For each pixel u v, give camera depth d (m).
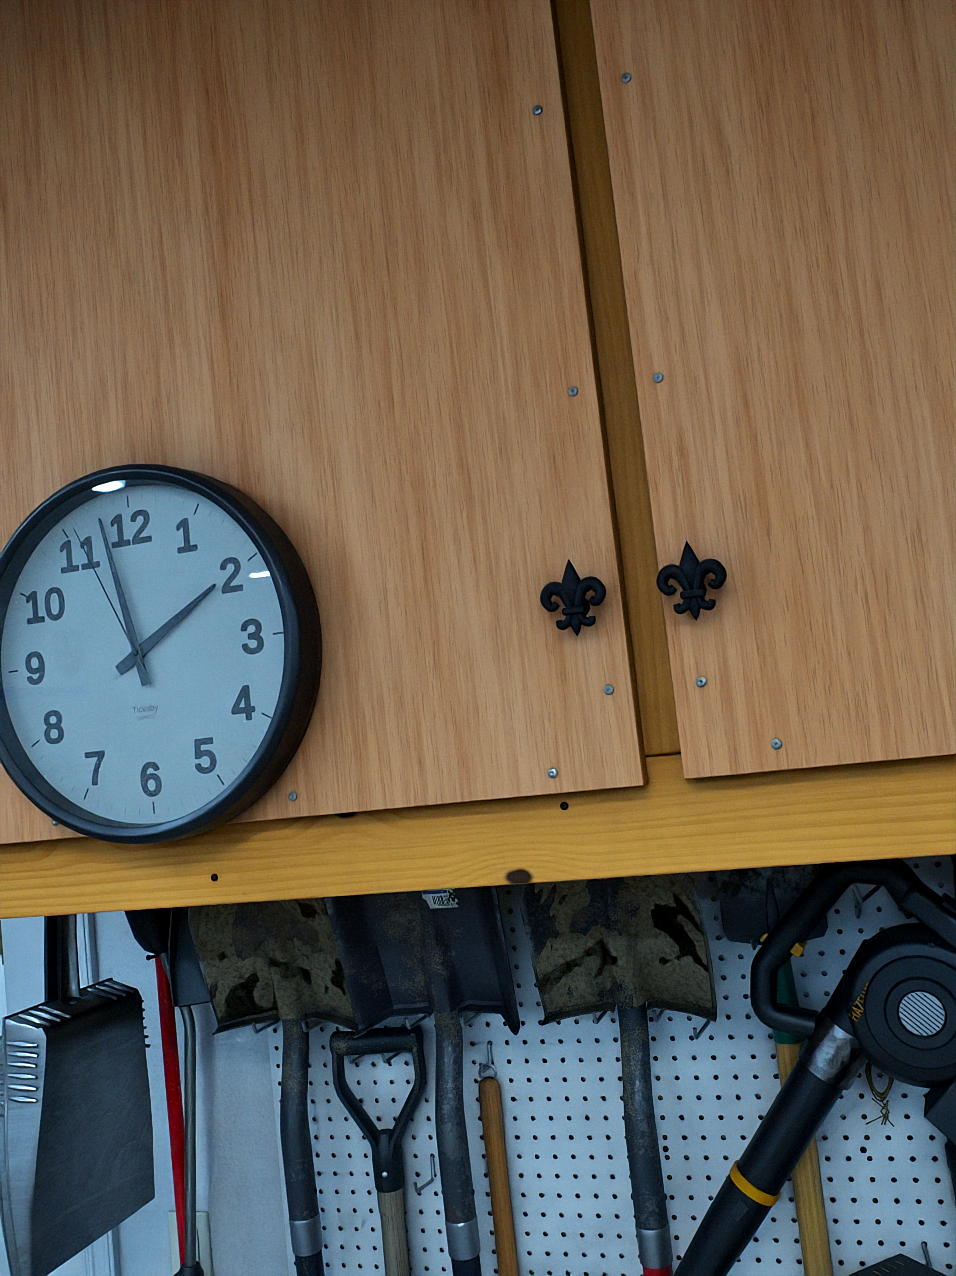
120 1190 1.543
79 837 1.094
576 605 0.904
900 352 0.862
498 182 0.968
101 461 1.076
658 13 0.933
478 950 1.534
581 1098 1.558
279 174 1.033
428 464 0.975
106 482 1.021
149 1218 1.779
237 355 1.037
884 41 0.877
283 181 1.031
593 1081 1.554
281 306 1.026
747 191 0.904
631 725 0.910
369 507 0.989
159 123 1.075
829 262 0.882
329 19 1.025
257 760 0.959
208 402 1.044
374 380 0.994
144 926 1.655
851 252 0.877
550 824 0.954
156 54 1.080
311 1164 1.587
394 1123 1.638
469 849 0.974
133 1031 1.584
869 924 1.457
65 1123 1.443
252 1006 1.646
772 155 0.899
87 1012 1.501
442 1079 1.531
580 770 0.921
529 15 0.967
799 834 0.893
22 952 1.871
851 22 0.886
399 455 0.983
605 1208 1.541
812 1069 1.329
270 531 0.982
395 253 0.994
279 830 1.030
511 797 0.938
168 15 1.078
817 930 1.439
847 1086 1.327
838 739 0.862
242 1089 1.742
